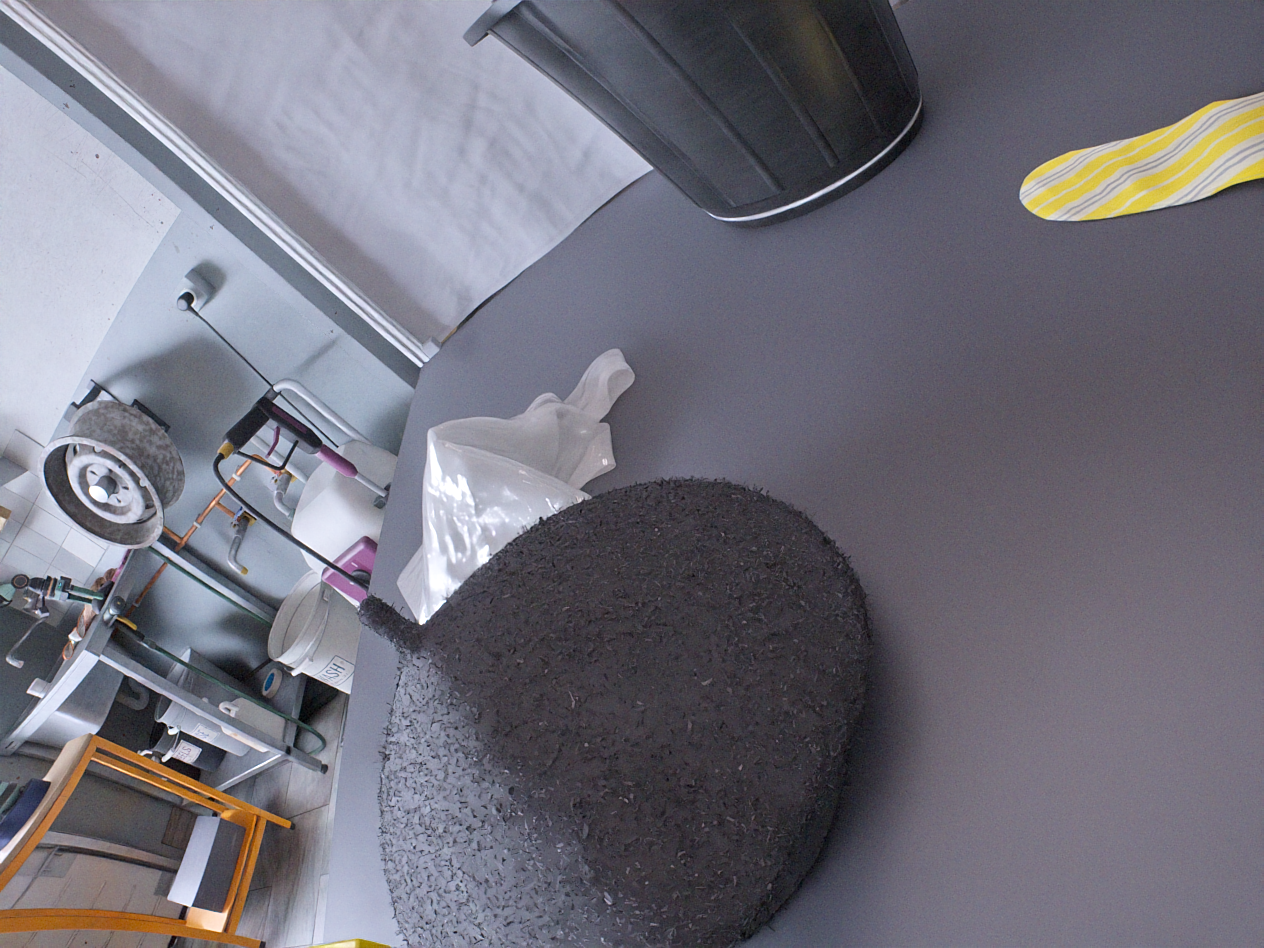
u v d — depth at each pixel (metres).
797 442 0.357
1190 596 0.180
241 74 0.632
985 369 0.299
